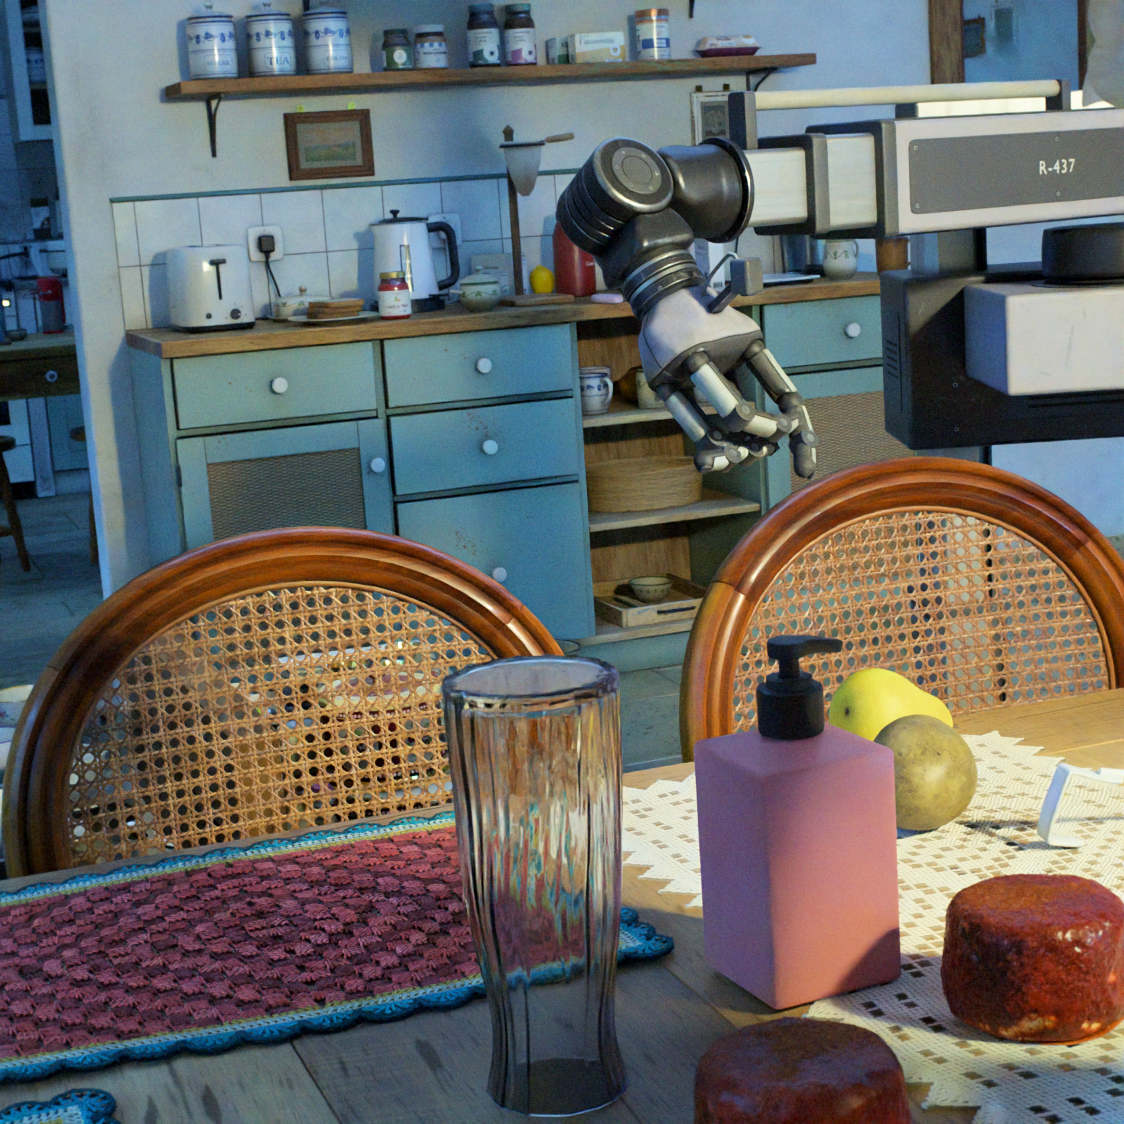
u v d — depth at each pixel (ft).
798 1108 2.682
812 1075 2.729
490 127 16.730
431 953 3.756
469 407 16.825
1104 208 5.972
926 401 6.600
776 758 3.378
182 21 15.732
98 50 15.546
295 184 16.238
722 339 4.949
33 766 4.734
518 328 15.396
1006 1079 3.111
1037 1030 3.203
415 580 5.068
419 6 16.365
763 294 16.026
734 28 17.350
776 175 5.319
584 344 17.269
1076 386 6.003
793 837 3.362
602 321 17.294
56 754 4.768
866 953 3.459
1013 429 6.623
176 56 15.757
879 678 4.701
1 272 28.970
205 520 14.774
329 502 15.104
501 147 15.776
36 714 4.732
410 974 3.661
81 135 15.600
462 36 16.528
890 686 4.685
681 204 5.154
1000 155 5.697
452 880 4.138
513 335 15.390
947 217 5.615
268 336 14.693
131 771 4.891
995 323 6.095
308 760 5.052
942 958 3.357
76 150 15.604
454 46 16.518
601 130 17.072
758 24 17.422
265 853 4.380
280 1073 3.316
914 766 4.144
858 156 5.438
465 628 5.122
